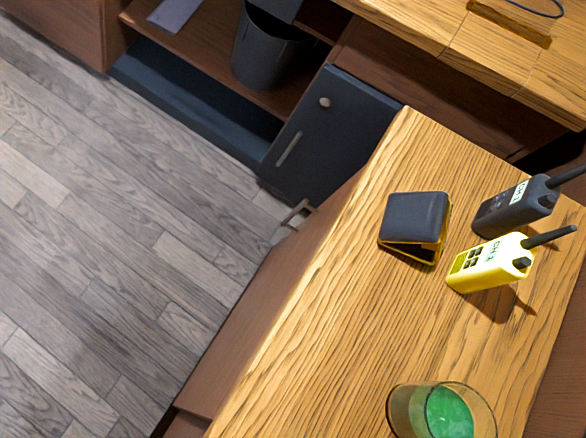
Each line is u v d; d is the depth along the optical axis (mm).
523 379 629
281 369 628
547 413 592
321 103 1166
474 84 902
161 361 1464
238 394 614
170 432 1214
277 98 1489
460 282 651
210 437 594
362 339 645
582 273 687
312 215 1152
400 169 752
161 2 1641
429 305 666
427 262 678
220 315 1524
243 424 600
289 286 854
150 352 1474
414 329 652
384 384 623
